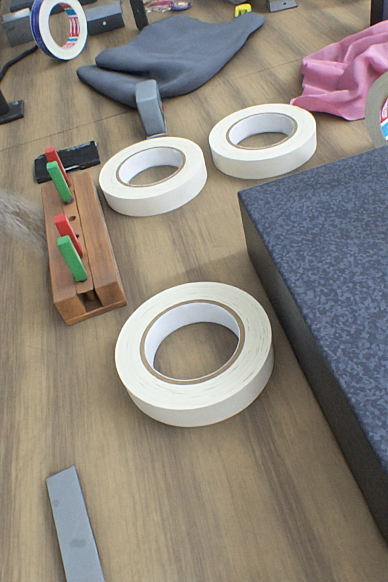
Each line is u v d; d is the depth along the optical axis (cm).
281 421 37.0
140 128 72.8
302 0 94.9
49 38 93.0
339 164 43.0
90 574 31.7
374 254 35.0
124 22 107.2
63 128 77.9
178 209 57.5
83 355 45.2
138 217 58.0
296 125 60.0
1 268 56.6
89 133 75.0
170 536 33.0
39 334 48.2
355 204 39.1
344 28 82.4
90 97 83.9
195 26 95.4
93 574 31.7
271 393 38.7
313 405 37.3
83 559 32.4
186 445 37.2
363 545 30.4
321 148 60.1
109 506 35.2
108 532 34.0
